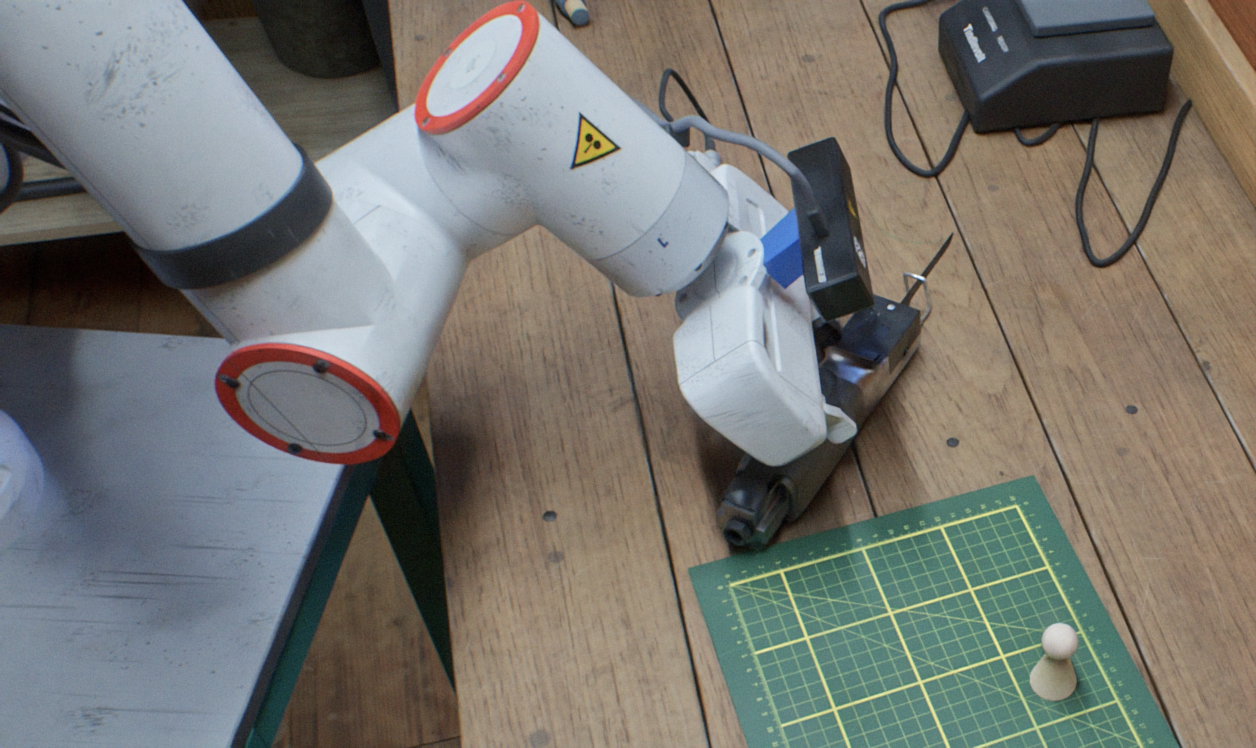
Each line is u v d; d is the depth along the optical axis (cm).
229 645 77.8
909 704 80.3
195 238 60.3
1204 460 94.6
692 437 90.9
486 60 68.5
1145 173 112.8
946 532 88.1
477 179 70.3
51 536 80.7
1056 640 78.2
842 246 77.4
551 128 68.7
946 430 93.7
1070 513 90.6
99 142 56.4
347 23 202.7
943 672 81.8
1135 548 89.4
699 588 83.5
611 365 93.9
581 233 73.2
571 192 71.0
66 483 83.0
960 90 114.9
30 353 88.7
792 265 80.7
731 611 82.8
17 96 54.9
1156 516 91.2
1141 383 98.4
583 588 83.0
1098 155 113.5
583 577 83.4
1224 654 85.2
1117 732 80.7
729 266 81.0
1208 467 94.3
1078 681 82.5
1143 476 93.2
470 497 86.1
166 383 88.4
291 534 82.6
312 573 82.8
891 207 106.8
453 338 93.8
